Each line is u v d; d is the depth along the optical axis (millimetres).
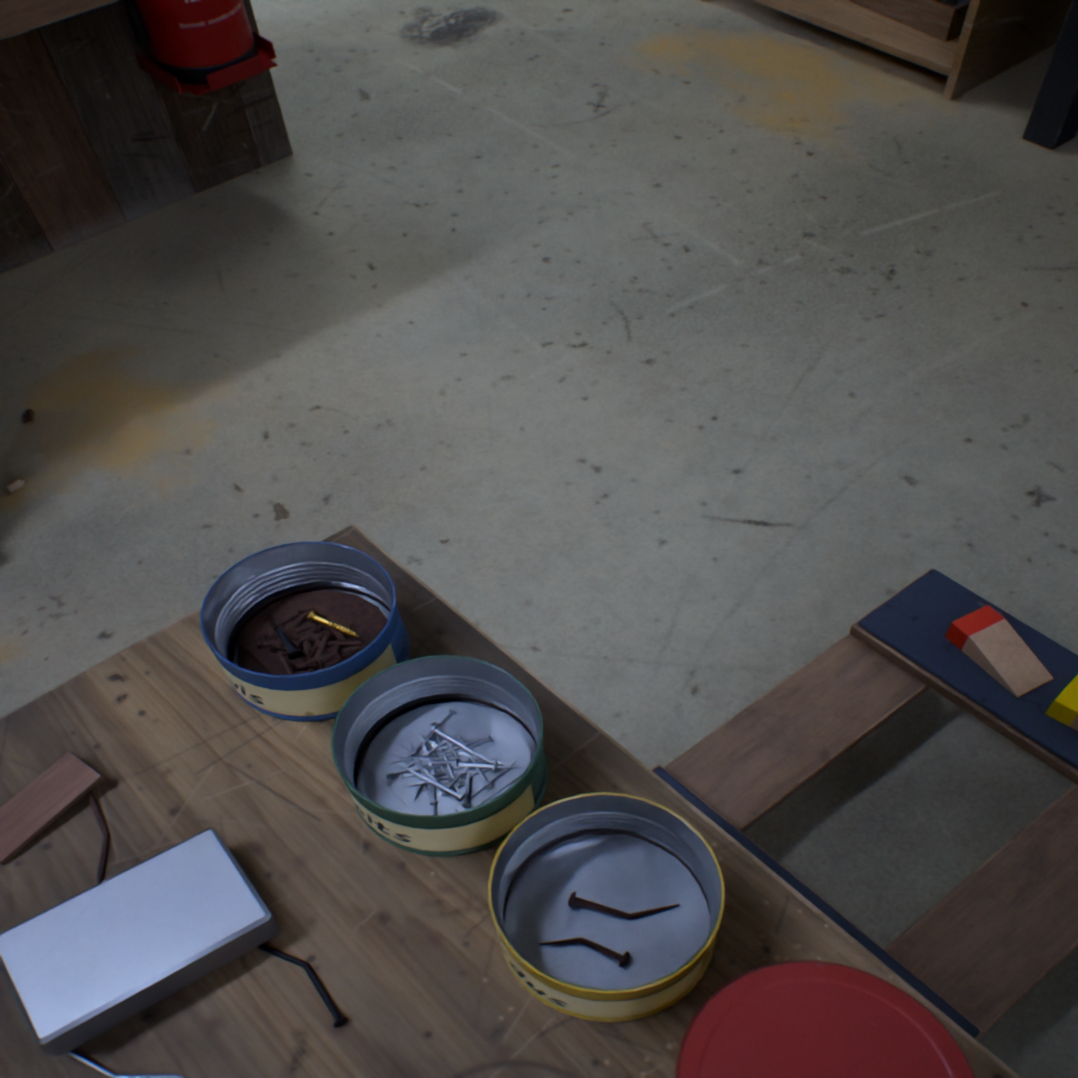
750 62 2523
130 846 586
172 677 650
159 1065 520
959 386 1870
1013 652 1345
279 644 641
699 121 2392
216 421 1892
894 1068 439
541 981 499
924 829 1393
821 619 1591
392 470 1806
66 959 523
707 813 1254
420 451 1830
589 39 2617
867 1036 446
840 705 1367
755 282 2060
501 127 2411
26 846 589
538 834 547
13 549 1734
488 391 1911
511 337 1995
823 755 1326
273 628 650
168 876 548
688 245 2136
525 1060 514
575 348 1970
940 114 2363
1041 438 1789
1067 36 2109
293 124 2448
